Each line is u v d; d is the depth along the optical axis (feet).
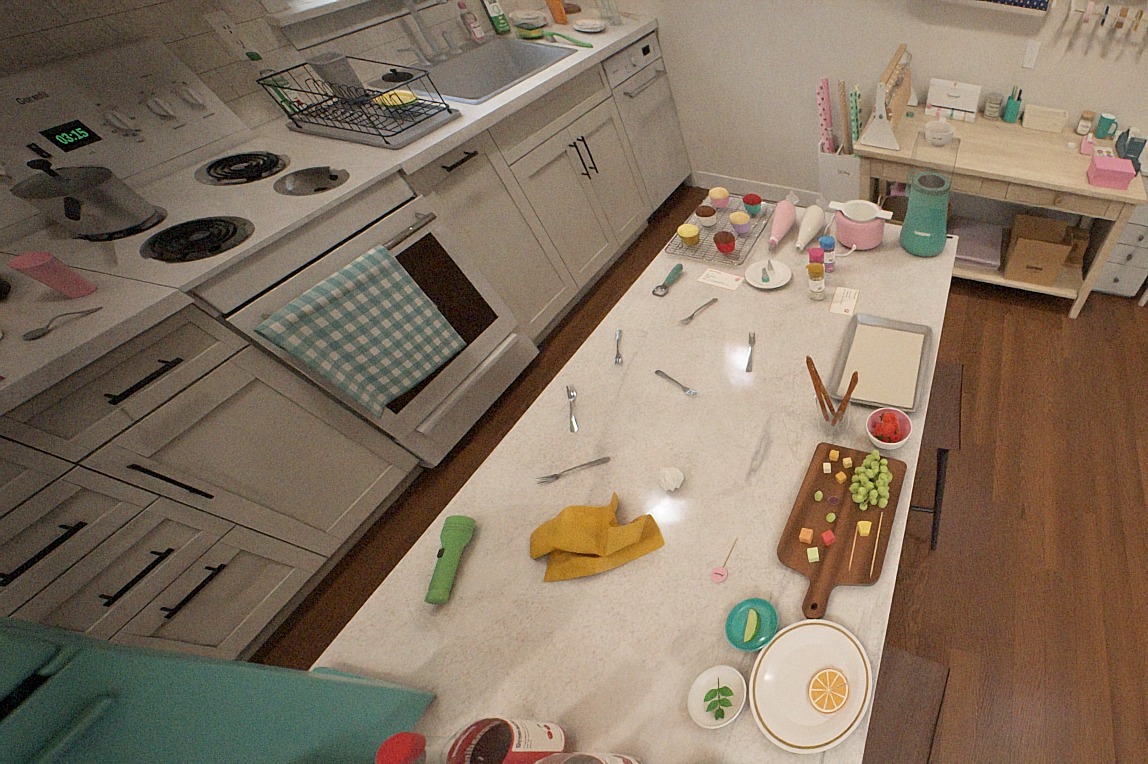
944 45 8.035
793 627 2.608
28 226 3.975
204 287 3.931
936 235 4.694
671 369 3.706
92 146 4.204
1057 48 7.780
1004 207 10.080
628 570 2.777
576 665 2.471
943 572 6.103
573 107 7.274
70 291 3.596
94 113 4.190
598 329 3.893
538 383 7.343
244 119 5.188
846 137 9.267
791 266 4.595
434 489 6.197
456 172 5.785
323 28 5.638
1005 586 6.061
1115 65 7.813
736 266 4.525
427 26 6.691
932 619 5.747
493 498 2.968
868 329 4.134
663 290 4.239
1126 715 5.308
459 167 5.786
